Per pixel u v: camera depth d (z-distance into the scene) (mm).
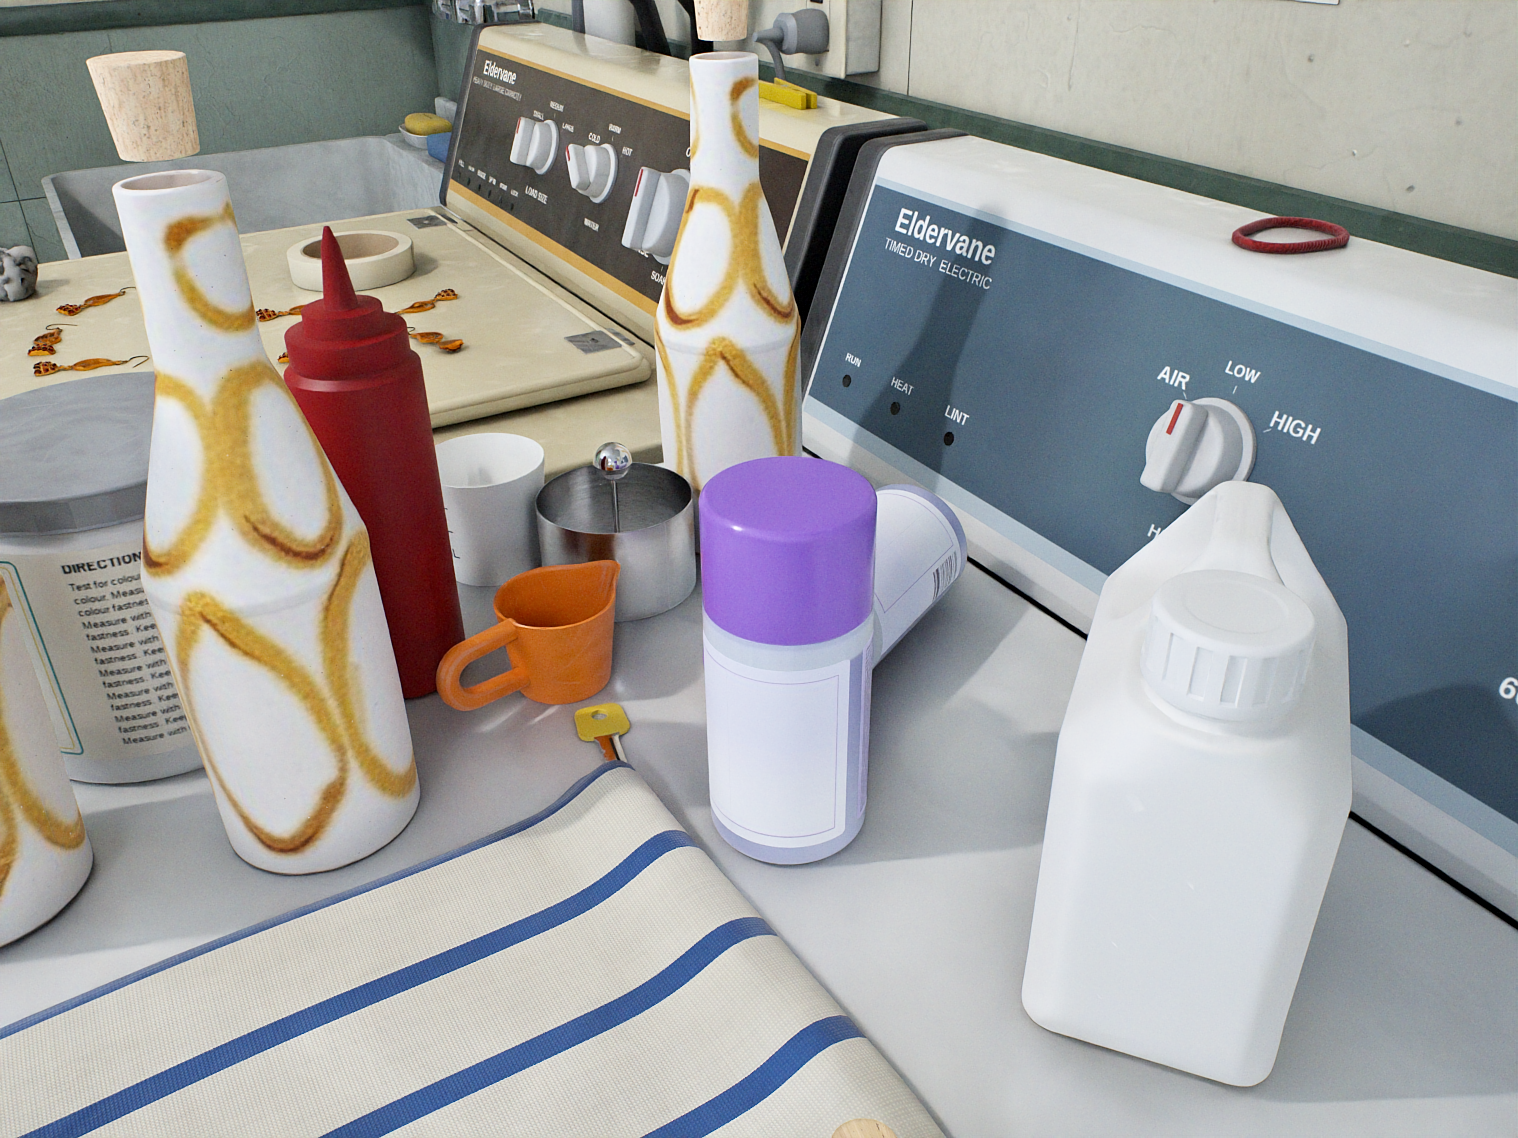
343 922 435
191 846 481
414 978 416
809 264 799
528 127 1099
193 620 407
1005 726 538
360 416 489
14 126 1679
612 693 564
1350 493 490
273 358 889
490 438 667
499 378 848
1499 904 441
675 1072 382
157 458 398
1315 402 504
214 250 372
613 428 821
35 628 470
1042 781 506
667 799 500
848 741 444
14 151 1692
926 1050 394
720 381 613
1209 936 346
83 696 486
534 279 1039
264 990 411
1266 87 677
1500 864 439
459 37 1792
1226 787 321
